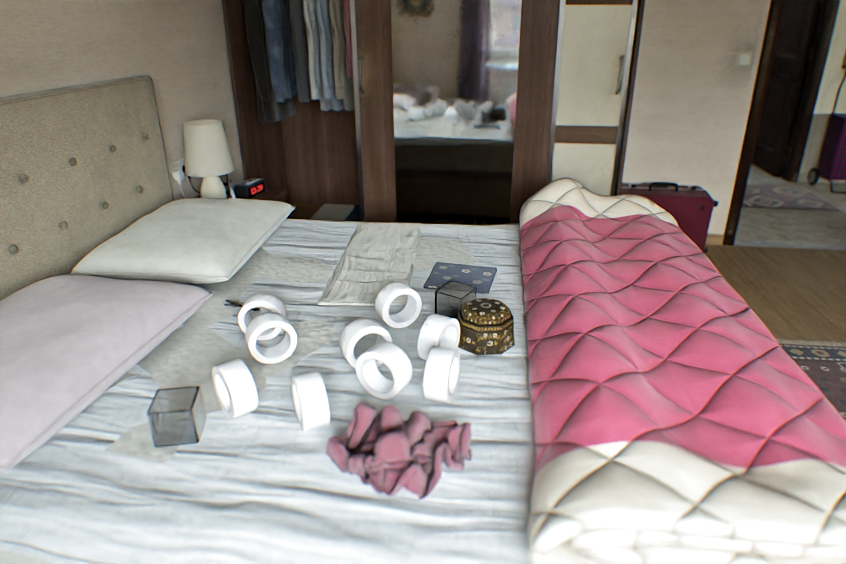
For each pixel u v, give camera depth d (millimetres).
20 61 1648
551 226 1802
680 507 743
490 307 1356
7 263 1525
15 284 1559
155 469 1001
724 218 3530
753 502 749
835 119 4572
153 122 2177
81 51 1895
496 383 1236
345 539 856
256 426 1109
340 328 1464
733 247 3556
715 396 1020
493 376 1261
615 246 1747
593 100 2806
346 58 2942
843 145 4529
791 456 850
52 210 1678
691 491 767
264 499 935
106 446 1056
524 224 1992
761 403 969
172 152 2478
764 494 764
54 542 865
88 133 1818
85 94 1806
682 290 1387
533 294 1486
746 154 3351
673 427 950
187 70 2561
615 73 2743
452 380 1204
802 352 2405
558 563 774
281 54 3007
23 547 863
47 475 983
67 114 1725
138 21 2190
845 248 3529
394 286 1440
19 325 1183
